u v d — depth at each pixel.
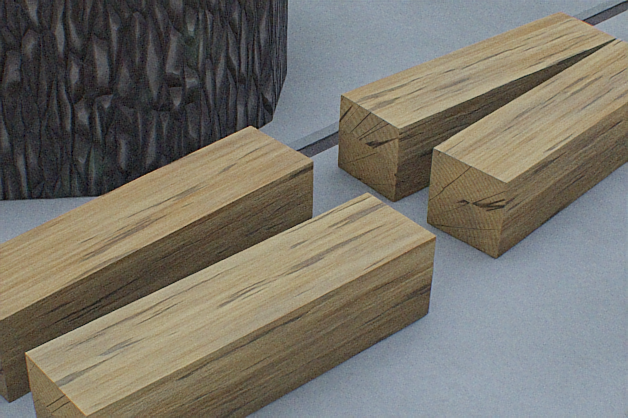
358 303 0.570
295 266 0.567
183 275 0.606
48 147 0.677
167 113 0.698
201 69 0.697
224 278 0.558
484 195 0.644
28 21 0.632
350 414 0.555
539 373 0.580
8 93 0.655
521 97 0.707
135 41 0.661
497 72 0.732
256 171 0.634
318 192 0.708
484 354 0.592
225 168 0.635
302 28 0.886
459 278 0.643
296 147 0.753
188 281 0.555
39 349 0.512
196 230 0.599
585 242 0.672
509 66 0.739
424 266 0.594
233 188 0.620
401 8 0.920
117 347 0.515
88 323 0.528
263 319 0.534
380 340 0.598
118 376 0.500
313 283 0.556
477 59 0.745
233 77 0.724
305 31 0.882
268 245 0.580
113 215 0.597
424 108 0.692
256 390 0.548
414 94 0.705
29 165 0.682
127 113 0.682
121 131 0.686
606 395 0.567
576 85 0.722
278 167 0.637
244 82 0.735
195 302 0.543
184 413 0.520
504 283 0.640
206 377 0.520
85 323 0.568
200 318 0.533
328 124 0.772
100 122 0.675
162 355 0.512
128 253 0.572
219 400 0.533
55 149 0.679
